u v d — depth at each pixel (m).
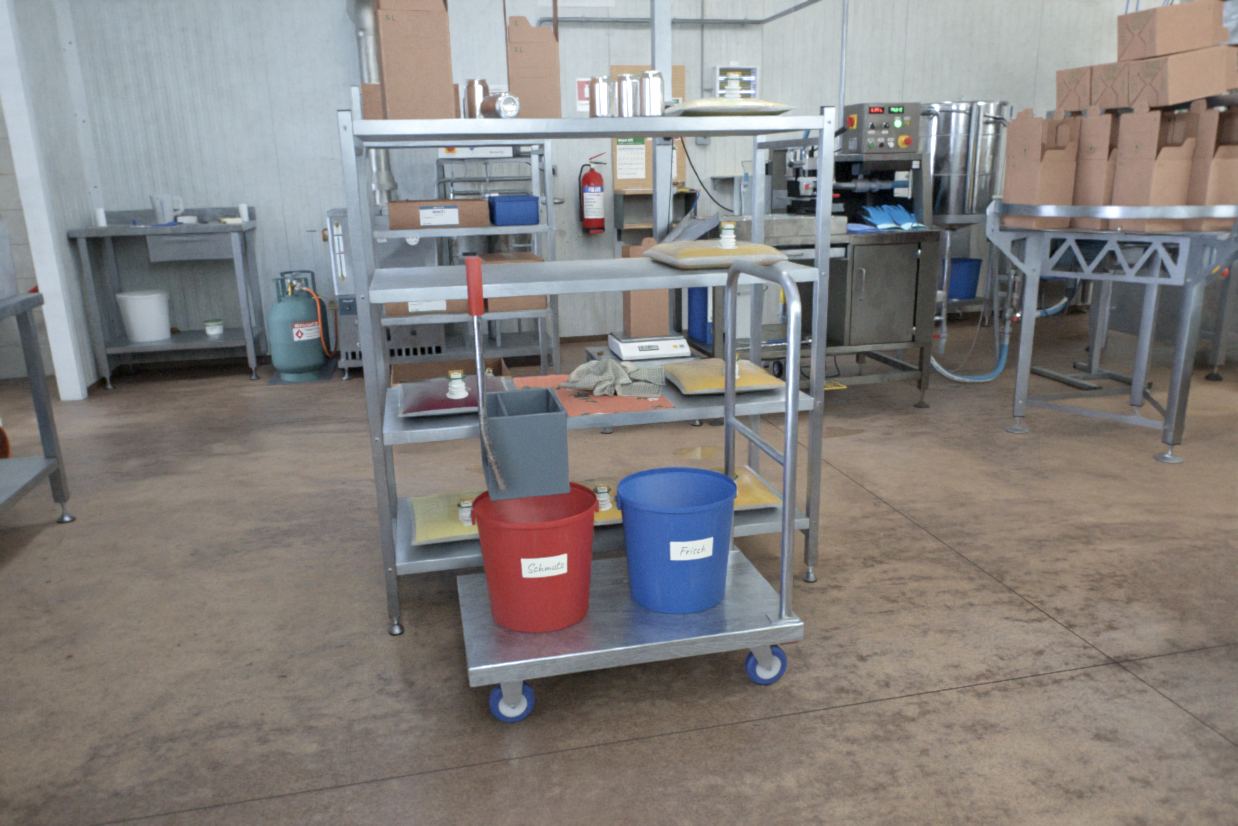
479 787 1.792
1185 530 2.943
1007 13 6.412
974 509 3.158
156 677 2.211
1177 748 1.864
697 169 6.207
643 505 2.003
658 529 2.011
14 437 4.299
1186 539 2.874
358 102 3.672
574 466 3.705
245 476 3.671
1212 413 4.262
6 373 5.568
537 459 1.906
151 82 5.342
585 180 5.914
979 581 2.619
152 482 3.623
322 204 5.729
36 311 5.516
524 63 2.284
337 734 1.971
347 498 3.398
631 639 1.973
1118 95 3.424
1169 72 3.195
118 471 3.768
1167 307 5.058
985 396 4.656
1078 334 6.227
